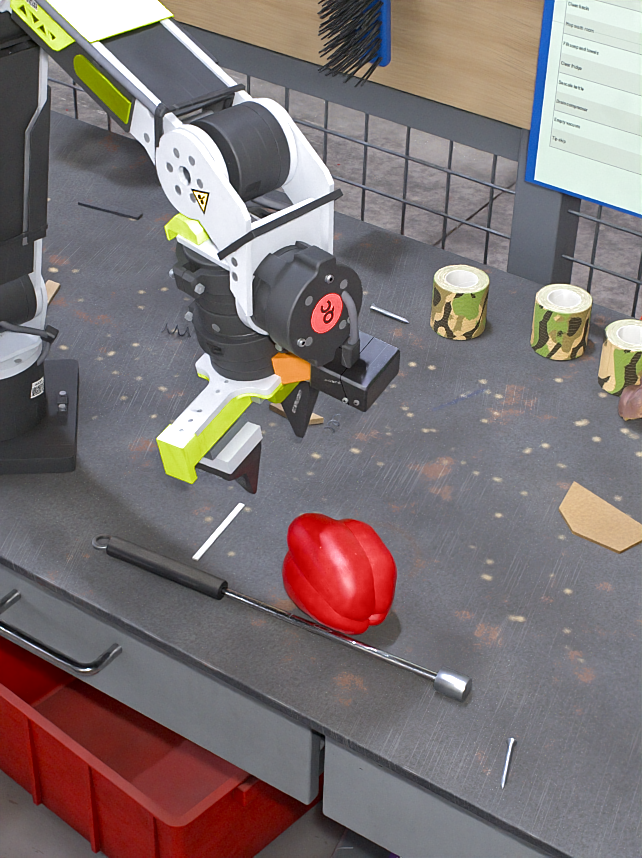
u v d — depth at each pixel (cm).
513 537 129.4
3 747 193.4
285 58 168.9
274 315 97.5
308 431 139.9
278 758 128.3
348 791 125.1
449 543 128.6
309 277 96.6
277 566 126.0
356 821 126.4
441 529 130.0
